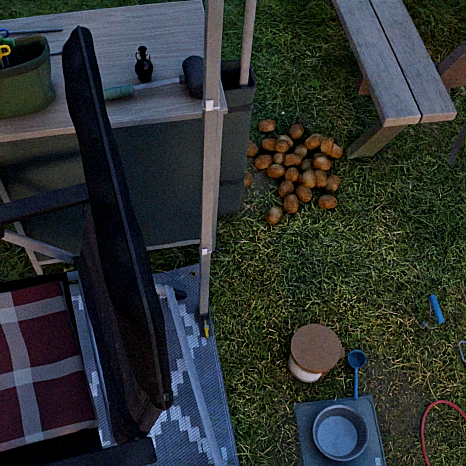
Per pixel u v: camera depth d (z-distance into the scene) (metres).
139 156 1.645
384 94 1.995
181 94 1.547
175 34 1.653
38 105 1.479
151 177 1.736
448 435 1.898
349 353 1.974
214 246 2.133
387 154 2.408
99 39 1.630
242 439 1.862
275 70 2.621
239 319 2.056
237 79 1.817
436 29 2.821
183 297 2.068
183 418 1.878
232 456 1.831
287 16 2.796
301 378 1.941
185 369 1.956
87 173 0.860
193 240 2.081
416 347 2.040
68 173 1.647
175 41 1.640
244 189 2.309
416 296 2.133
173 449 1.830
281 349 2.012
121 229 0.805
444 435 1.898
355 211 2.278
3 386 1.409
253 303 2.080
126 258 0.785
